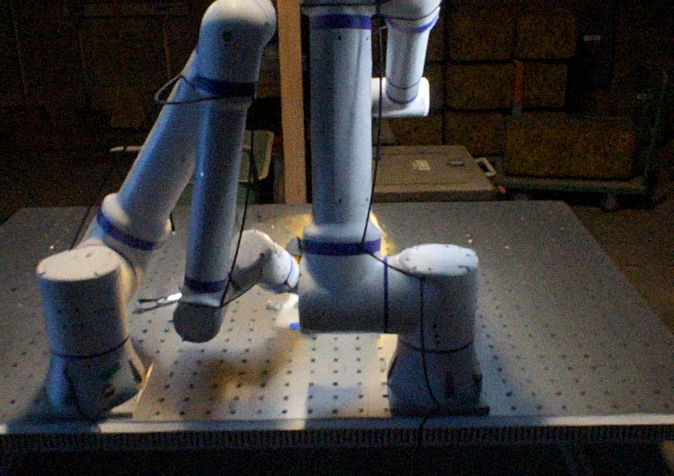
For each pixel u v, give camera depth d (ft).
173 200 5.501
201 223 5.025
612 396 5.334
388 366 5.439
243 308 6.624
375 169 4.822
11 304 6.744
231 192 4.998
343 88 4.814
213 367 5.744
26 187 19.483
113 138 22.591
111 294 5.054
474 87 19.181
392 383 5.313
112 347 5.153
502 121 19.717
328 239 4.921
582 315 6.462
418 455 4.994
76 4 21.089
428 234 8.152
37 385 5.545
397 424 5.080
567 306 6.590
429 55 18.991
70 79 21.917
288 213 8.795
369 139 4.989
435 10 4.974
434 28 18.750
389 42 5.582
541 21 18.783
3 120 22.275
